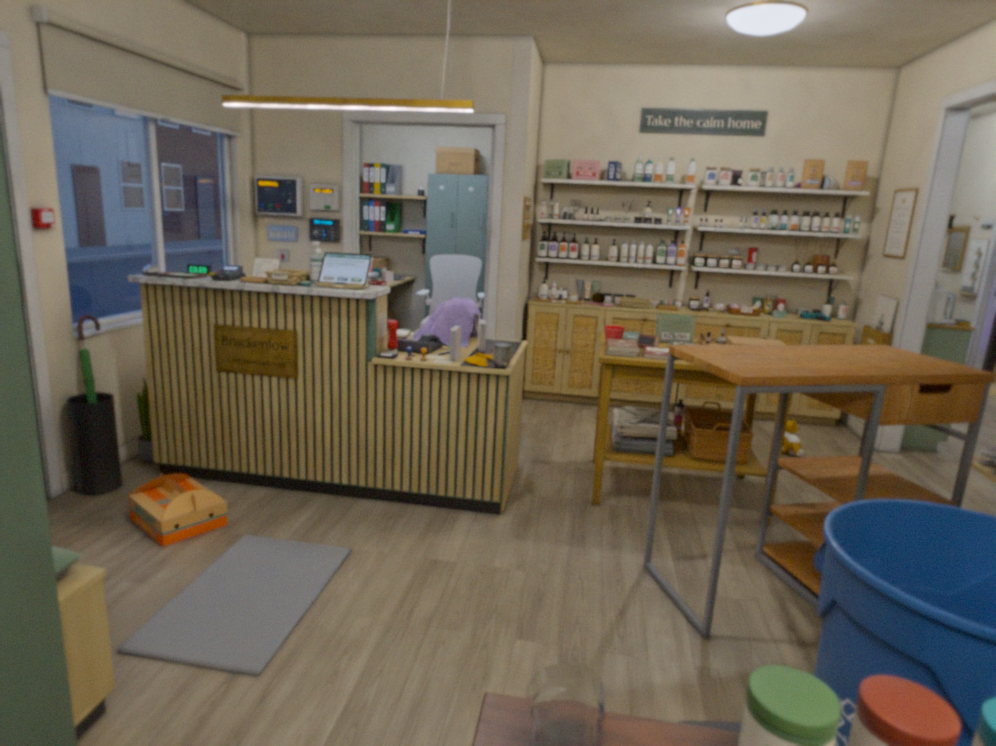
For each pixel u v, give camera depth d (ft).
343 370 10.343
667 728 2.362
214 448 11.096
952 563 5.553
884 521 5.597
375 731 6.102
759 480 12.518
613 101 16.252
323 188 15.287
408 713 6.338
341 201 15.406
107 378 11.430
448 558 9.184
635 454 11.195
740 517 10.905
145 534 9.436
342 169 15.227
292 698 6.458
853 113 15.443
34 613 4.396
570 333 16.525
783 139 15.817
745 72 15.622
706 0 11.149
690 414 12.165
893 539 5.639
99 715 6.087
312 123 15.097
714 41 13.659
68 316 10.463
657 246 16.871
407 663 7.032
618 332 11.244
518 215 14.801
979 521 5.405
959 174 21.650
